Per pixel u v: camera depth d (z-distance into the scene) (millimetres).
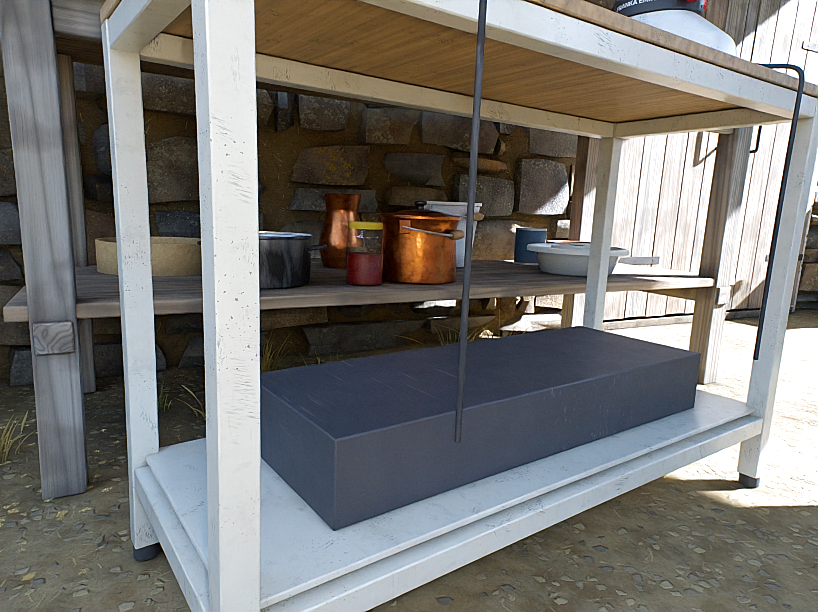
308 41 680
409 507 629
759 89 798
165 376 1540
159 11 504
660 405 925
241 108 383
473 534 608
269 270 1087
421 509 626
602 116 1124
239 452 424
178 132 1550
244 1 374
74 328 880
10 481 963
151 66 1331
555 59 719
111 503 901
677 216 2443
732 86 755
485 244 2015
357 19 593
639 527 887
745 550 843
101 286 1055
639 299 2424
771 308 980
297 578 506
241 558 440
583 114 1107
